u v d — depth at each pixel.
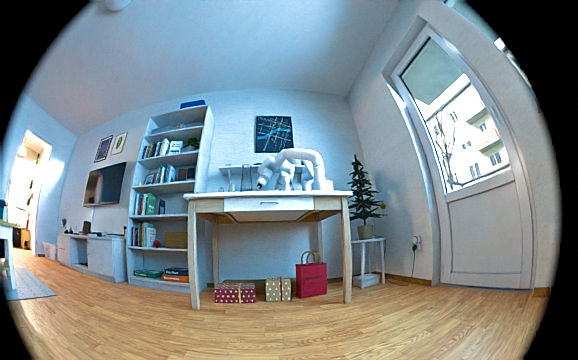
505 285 0.322
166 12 0.618
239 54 1.454
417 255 1.165
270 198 1.129
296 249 1.771
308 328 0.758
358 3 0.661
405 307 0.762
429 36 0.515
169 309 0.907
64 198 1.554
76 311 0.413
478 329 0.252
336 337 0.630
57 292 0.447
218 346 0.575
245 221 1.701
